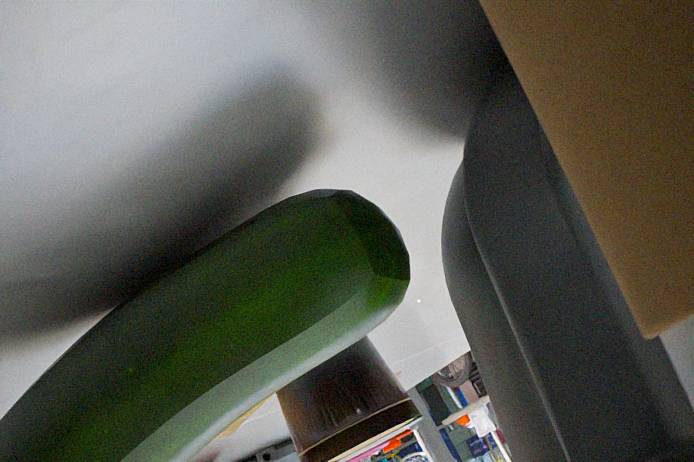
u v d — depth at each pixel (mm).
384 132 206
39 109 128
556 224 156
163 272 220
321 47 153
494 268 165
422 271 383
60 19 111
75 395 206
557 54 66
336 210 187
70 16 112
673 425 135
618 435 146
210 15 127
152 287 208
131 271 209
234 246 196
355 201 192
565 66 66
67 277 192
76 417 205
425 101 200
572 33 63
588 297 151
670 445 139
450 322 596
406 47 169
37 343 223
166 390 199
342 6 143
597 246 144
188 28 128
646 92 58
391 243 190
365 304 186
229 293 191
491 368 193
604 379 148
